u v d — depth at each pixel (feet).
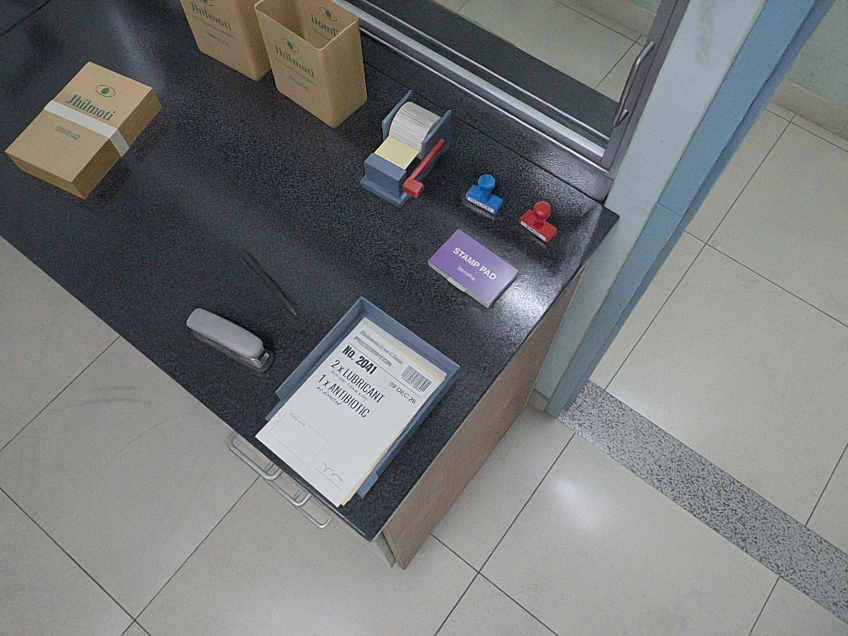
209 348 3.052
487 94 3.598
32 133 3.375
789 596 5.483
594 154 3.418
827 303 6.582
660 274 6.717
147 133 3.561
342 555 5.619
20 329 6.477
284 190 3.409
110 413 6.129
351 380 2.930
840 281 6.682
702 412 6.127
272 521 5.733
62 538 5.678
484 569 5.572
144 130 3.569
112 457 5.962
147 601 5.474
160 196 3.395
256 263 3.200
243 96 3.665
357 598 5.481
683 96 2.588
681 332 6.456
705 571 5.564
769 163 7.281
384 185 3.316
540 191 3.405
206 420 6.101
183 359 3.030
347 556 5.616
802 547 5.641
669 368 6.304
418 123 3.236
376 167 3.235
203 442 6.018
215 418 6.109
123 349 6.390
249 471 5.910
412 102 3.380
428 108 3.629
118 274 3.210
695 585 5.519
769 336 6.438
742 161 7.292
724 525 5.715
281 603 5.466
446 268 3.168
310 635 5.369
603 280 3.904
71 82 3.514
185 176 3.446
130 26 3.883
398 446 2.740
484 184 3.196
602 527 5.710
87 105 3.449
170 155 3.501
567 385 5.351
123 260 3.242
